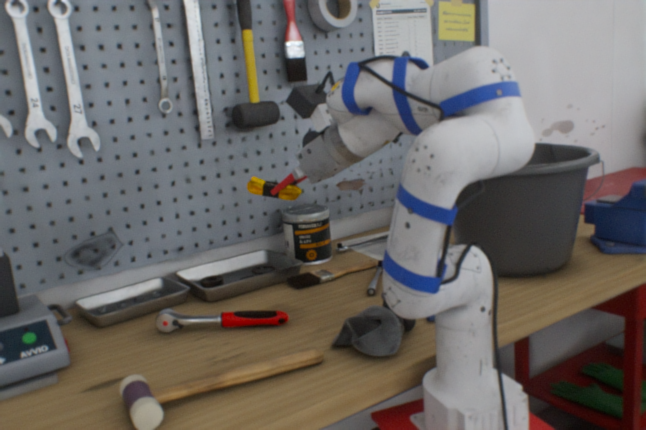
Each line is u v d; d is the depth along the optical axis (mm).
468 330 892
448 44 1873
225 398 931
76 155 1276
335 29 1597
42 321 1090
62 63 1279
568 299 1209
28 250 1289
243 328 1185
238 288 1359
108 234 1377
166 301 1315
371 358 1021
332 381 956
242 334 1158
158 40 1344
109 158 1357
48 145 1285
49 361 1050
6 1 1209
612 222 1468
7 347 1038
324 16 1544
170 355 1094
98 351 1135
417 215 767
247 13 1441
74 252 1340
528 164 1526
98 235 1365
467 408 878
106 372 1048
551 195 1258
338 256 1592
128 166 1383
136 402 865
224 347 1108
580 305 1234
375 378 954
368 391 946
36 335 1068
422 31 1807
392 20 1740
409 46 1787
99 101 1330
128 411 917
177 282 1391
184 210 1470
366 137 985
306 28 1591
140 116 1383
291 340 1114
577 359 2377
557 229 1293
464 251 877
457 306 904
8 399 983
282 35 1555
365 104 914
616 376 2166
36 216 1289
